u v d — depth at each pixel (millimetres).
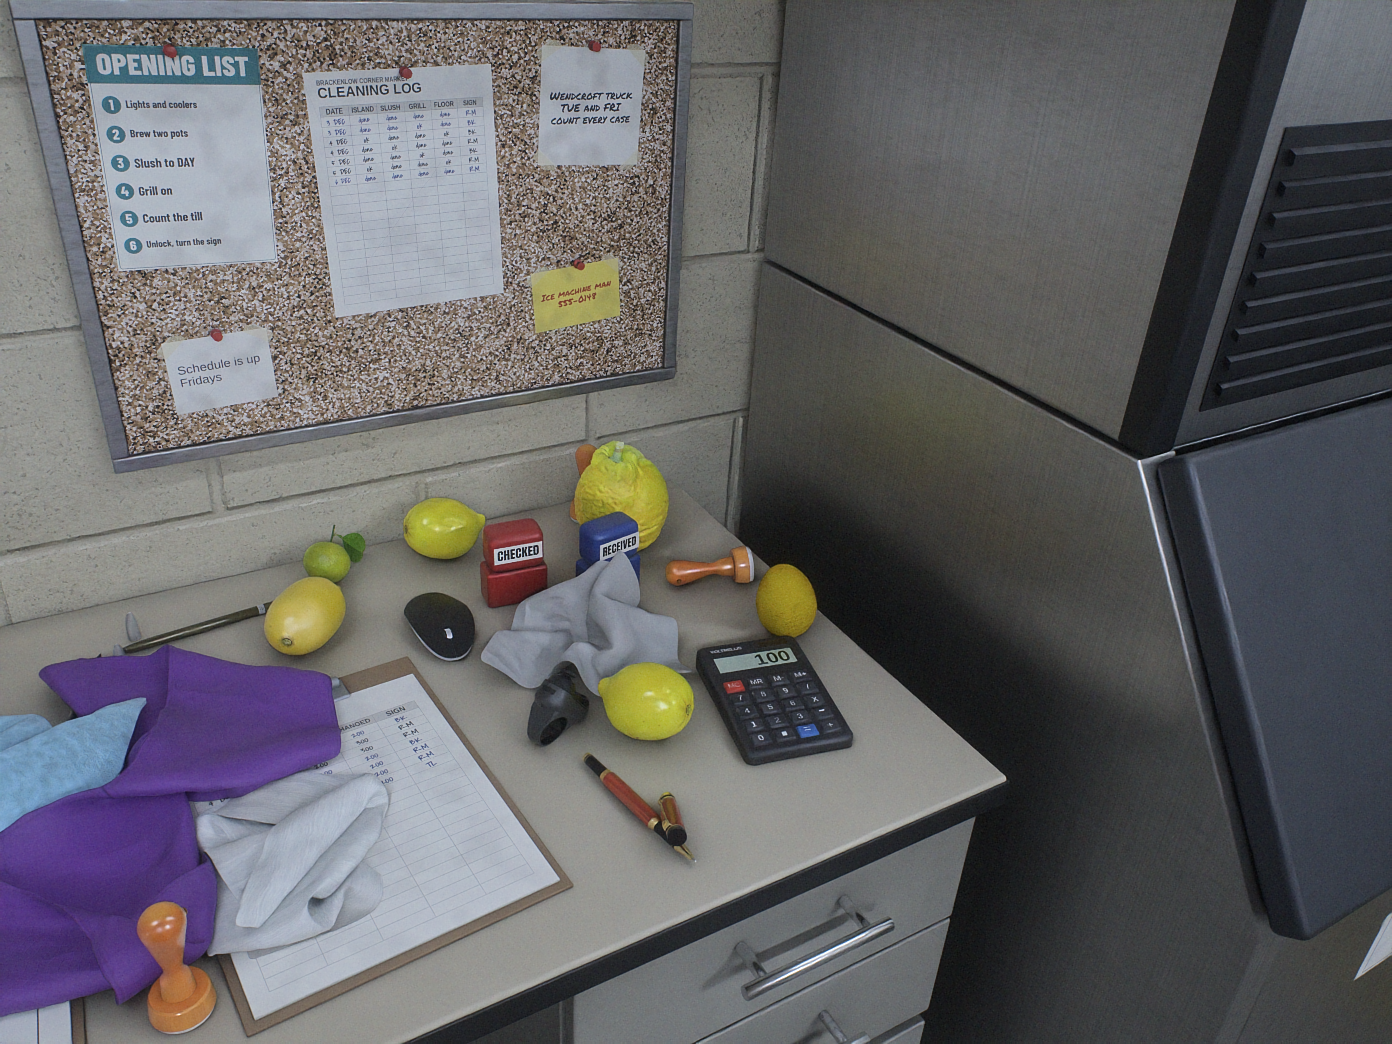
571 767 924
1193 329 817
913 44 991
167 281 978
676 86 1139
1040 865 1073
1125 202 835
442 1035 718
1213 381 865
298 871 777
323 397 1099
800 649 1055
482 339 1159
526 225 1126
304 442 1125
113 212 932
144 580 1106
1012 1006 1156
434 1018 717
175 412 1033
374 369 1113
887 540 1174
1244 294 833
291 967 737
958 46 946
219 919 764
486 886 805
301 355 1069
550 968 755
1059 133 874
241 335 1031
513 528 1091
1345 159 810
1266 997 950
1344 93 787
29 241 923
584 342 1223
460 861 824
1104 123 837
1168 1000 966
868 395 1151
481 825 856
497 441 1240
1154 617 892
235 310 1019
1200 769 885
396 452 1183
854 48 1059
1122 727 946
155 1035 695
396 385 1133
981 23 919
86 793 815
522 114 1072
